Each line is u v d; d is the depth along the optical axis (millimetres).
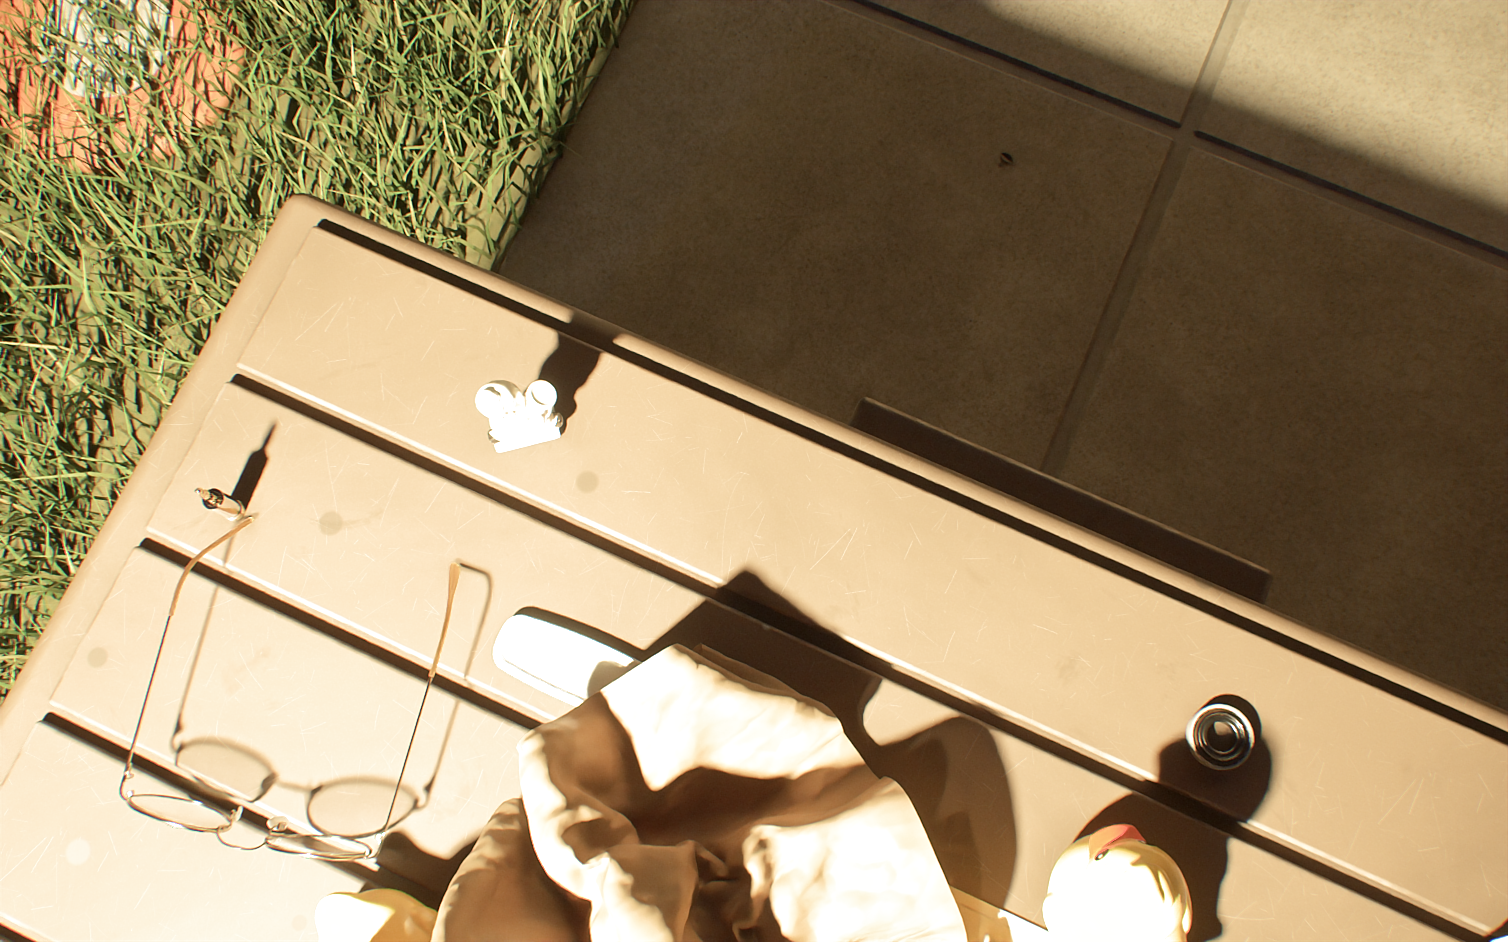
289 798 681
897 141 1369
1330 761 676
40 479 1268
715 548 707
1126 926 588
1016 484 746
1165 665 689
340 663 696
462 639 698
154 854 676
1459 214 1341
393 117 1380
